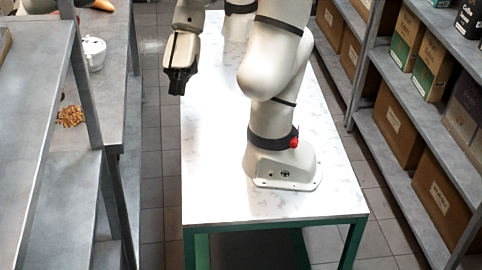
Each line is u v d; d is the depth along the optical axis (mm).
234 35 1774
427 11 1861
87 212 1046
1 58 825
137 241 1877
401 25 2195
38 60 847
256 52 978
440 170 1965
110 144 1274
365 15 2572
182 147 1328
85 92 1085
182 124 1404
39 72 819
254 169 1216
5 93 771
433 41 1959
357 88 2530
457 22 1751
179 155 2541
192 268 1249
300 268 1789
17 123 716
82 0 1411
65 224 1020
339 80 2860
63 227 1014
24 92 775
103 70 1536
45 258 955
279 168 1204
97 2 1818
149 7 3825
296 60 1032
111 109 1386
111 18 1801
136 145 2296
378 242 2164
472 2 1662
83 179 1120
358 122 2561
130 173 2153
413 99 2061
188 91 1531
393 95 2329
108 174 1268
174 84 1324
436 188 2005
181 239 2132
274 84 977
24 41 894
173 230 2167
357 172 2497
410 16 2109
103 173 1259
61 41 899
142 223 2191
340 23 2973
